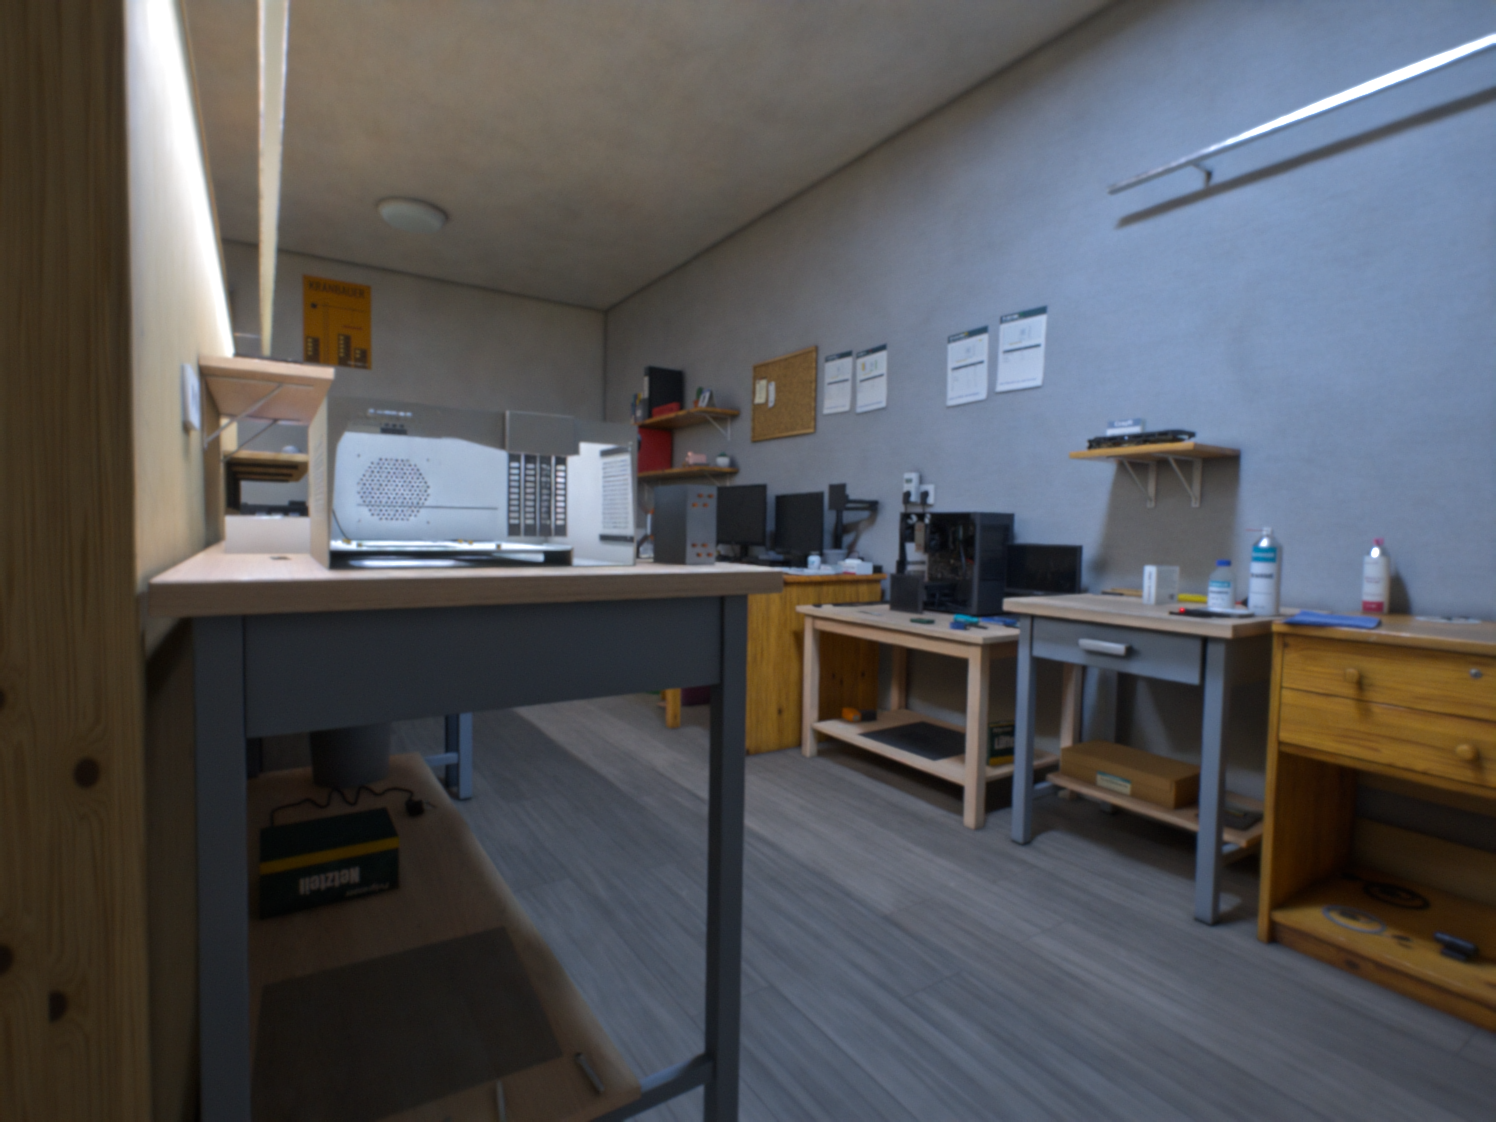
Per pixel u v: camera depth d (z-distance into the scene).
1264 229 2.152
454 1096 0.980
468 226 4.534
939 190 3.179
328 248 4.946
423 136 3.485
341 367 5.215
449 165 3.763
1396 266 1.903
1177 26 2.350
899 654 3.295
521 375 5.904
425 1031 1.104
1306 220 2.066
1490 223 1.757
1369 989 1.544
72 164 0.626
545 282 5.557
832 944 1.674
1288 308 2.104
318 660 0.777
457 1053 1.059
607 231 4.570
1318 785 1.827
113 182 0.641
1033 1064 1.308
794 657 3.151
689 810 2.448
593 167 3.756
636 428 1.038
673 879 1.968
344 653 0.790
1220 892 1.953
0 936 0.626
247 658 0.743
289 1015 1.133
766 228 4.266
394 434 1.223
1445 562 1.830
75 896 0.651
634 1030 1.376
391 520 1.307
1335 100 1.892
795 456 4.057
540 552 1.364
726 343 4.646
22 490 0.619
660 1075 1.049
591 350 6.211
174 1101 0.907
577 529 1.240
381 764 2.172
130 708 0.665
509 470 0.946
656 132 3.410
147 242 0.775
